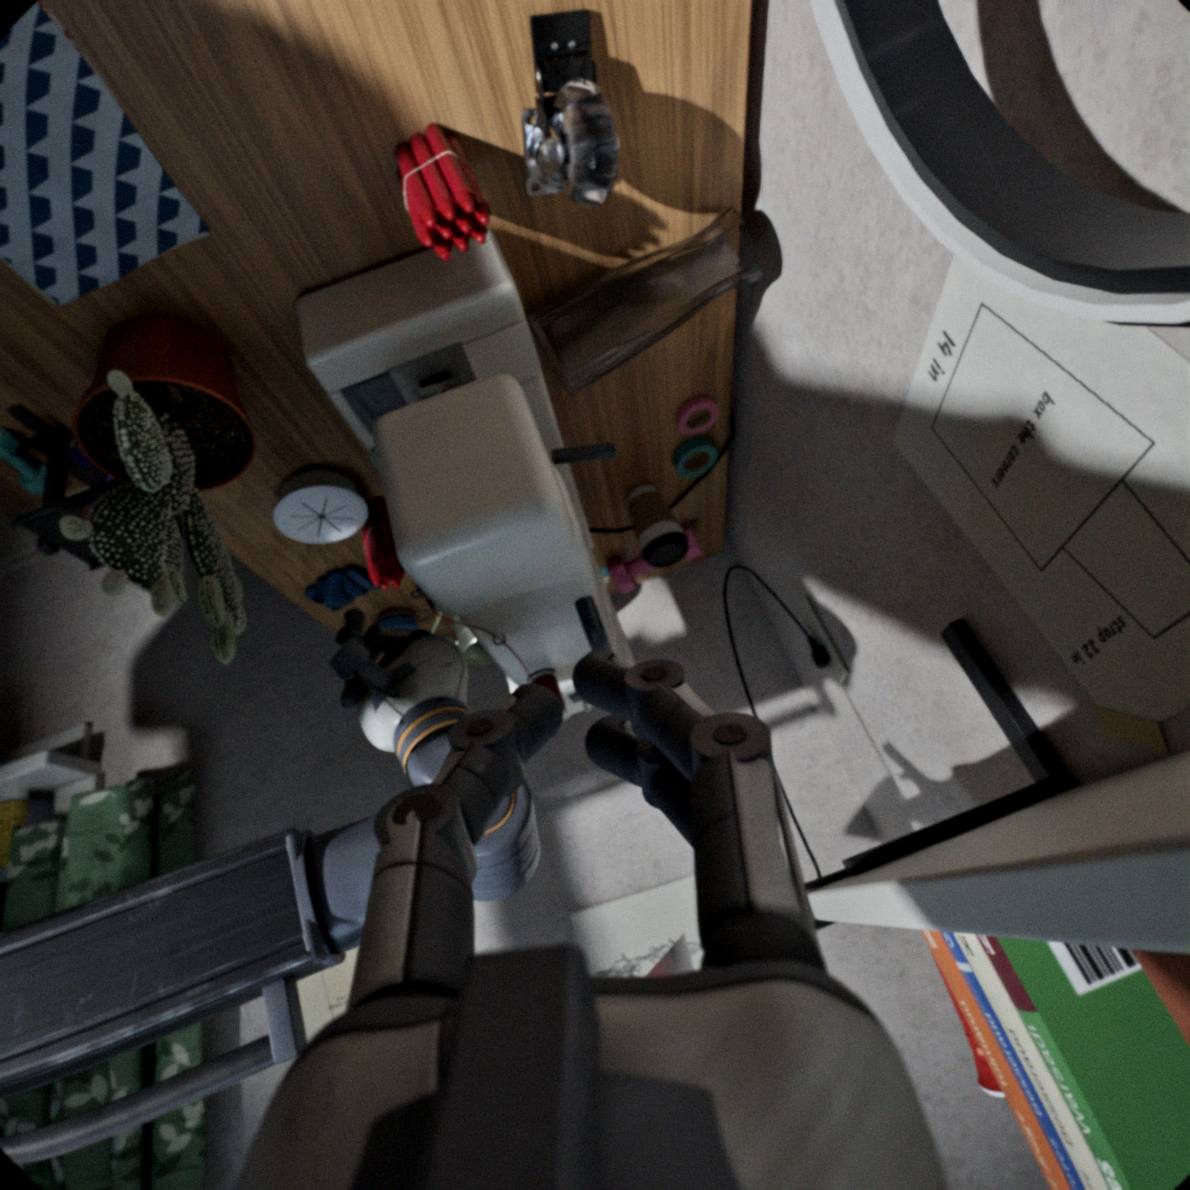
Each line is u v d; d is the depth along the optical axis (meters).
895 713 0.705
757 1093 0.070
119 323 0.480
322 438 0.639
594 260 0.572
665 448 0.836
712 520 1.031
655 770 0.172
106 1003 0.300
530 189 0.498
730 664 1.065
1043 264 0.174
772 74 0.487
